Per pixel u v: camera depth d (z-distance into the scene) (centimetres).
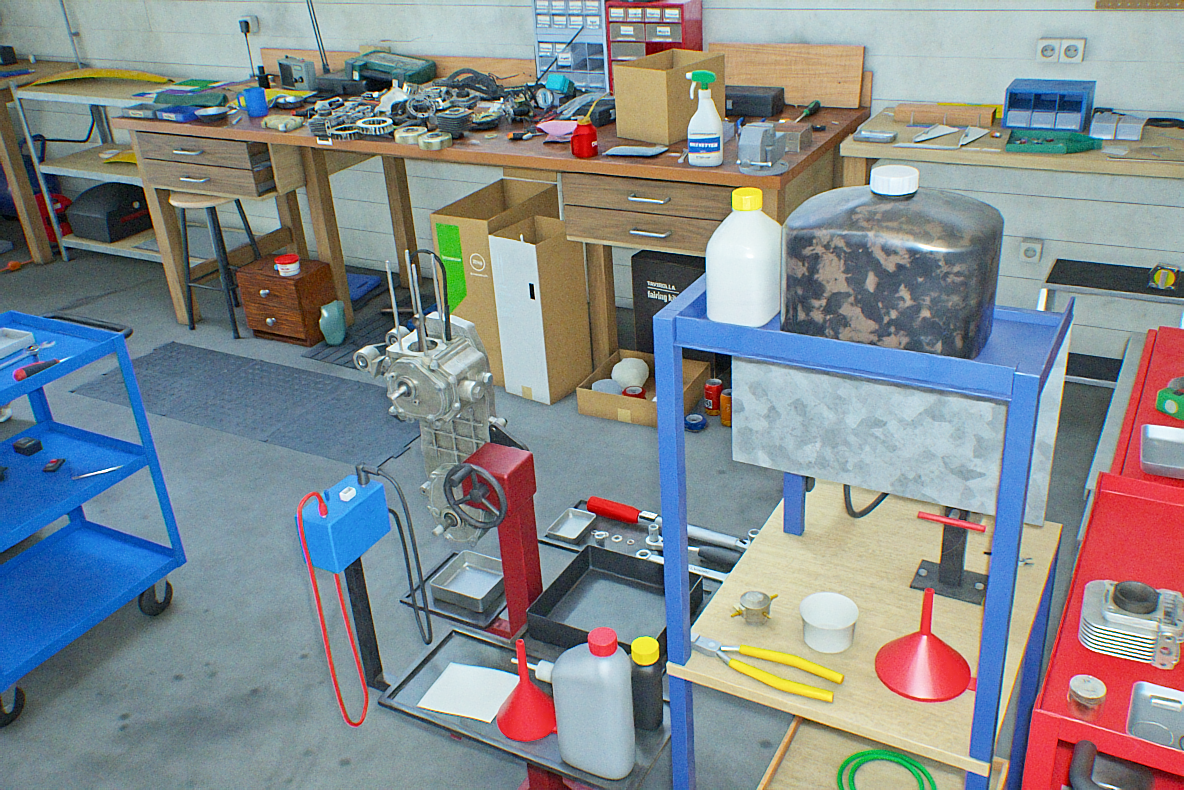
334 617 292.7
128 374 270.3
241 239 544.3
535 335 382.1
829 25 374.5
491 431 191.4
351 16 470.5
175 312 496.0
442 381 179.6
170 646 286.7
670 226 338.7
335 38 479.8
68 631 268.7
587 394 379.9
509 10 432.0
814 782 194.8
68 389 430.7
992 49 353.1
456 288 398.4
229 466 368.4
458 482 173.0
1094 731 124.8
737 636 153.8
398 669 272.6
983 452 139.6
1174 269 333.6
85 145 592.9
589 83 408.9
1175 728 127.3
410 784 239.4
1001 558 118.4
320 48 476.8
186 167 434.1
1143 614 135.9
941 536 171.7
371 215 514.1
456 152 364.5
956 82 362.5
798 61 381.5
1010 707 248.2
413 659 275.6
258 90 429.8
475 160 362.1
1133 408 196.7
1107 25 334.9
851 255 114.6
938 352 115.2
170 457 376.7
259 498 349.0
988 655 124.6
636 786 158.1
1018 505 114.8
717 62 357.7
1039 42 341.7
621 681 152.2
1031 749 129.7
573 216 354.6
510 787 236.7
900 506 179.7
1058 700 132.4
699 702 255.6
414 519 332.2
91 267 558.1
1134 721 128.4
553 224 389.5
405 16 457.0
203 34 516.6
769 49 385.2
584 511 220.4
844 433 148.2
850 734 204.2
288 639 285.9
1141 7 326.8
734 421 156.2
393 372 182.4
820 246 116.0
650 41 389.8
